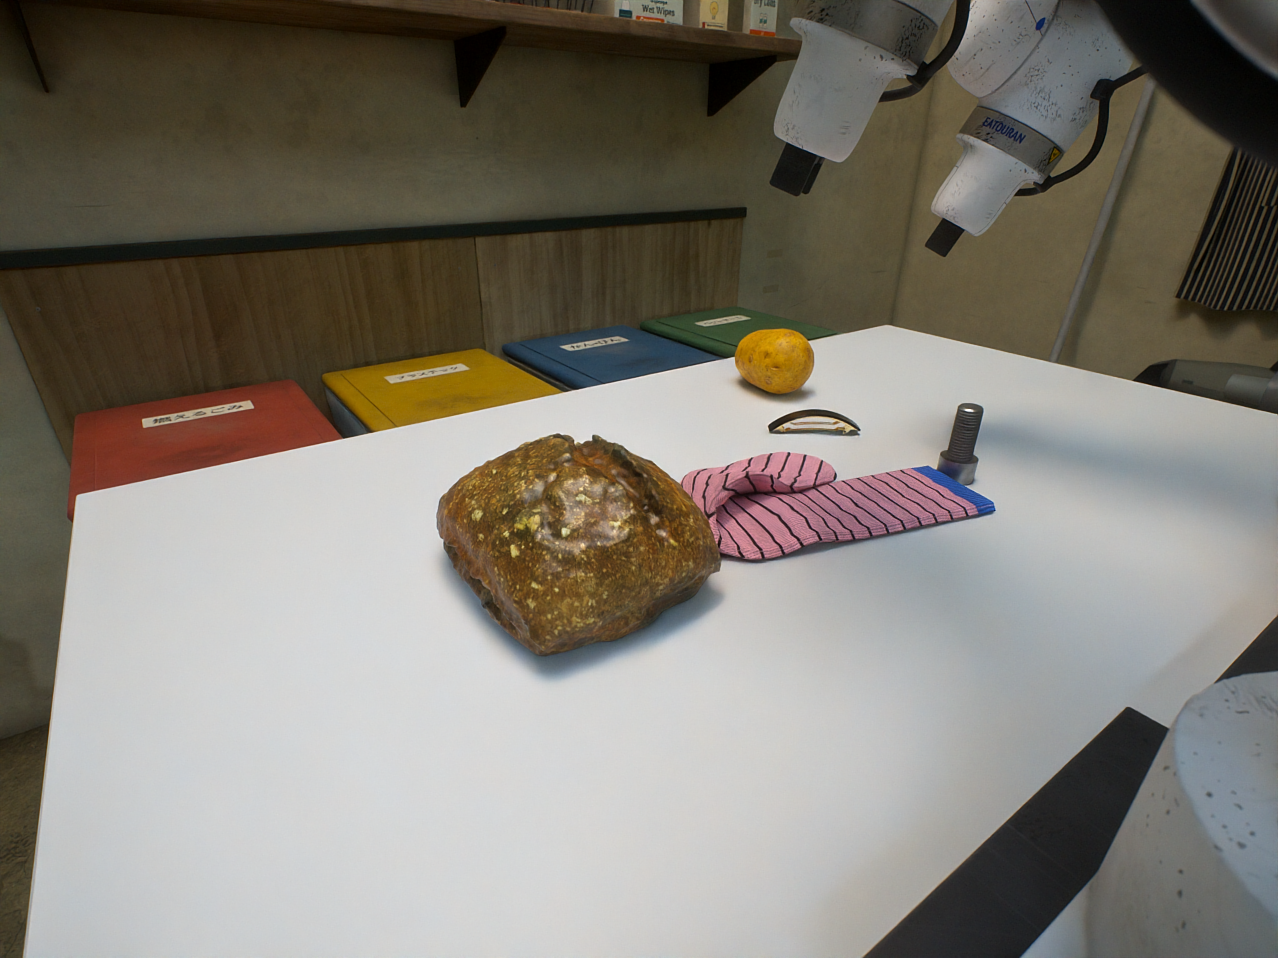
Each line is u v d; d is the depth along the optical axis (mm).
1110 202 1653
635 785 296
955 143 2005
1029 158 498
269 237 1157
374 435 655
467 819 280
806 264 1976
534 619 347
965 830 276
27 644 1182
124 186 1032
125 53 979
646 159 1540
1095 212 1763
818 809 285
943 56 350
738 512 500
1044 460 606
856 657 370
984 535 488
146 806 286
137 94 1002
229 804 287
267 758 308
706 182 1660
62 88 955
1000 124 497
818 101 365
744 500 518
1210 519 509
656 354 1360
